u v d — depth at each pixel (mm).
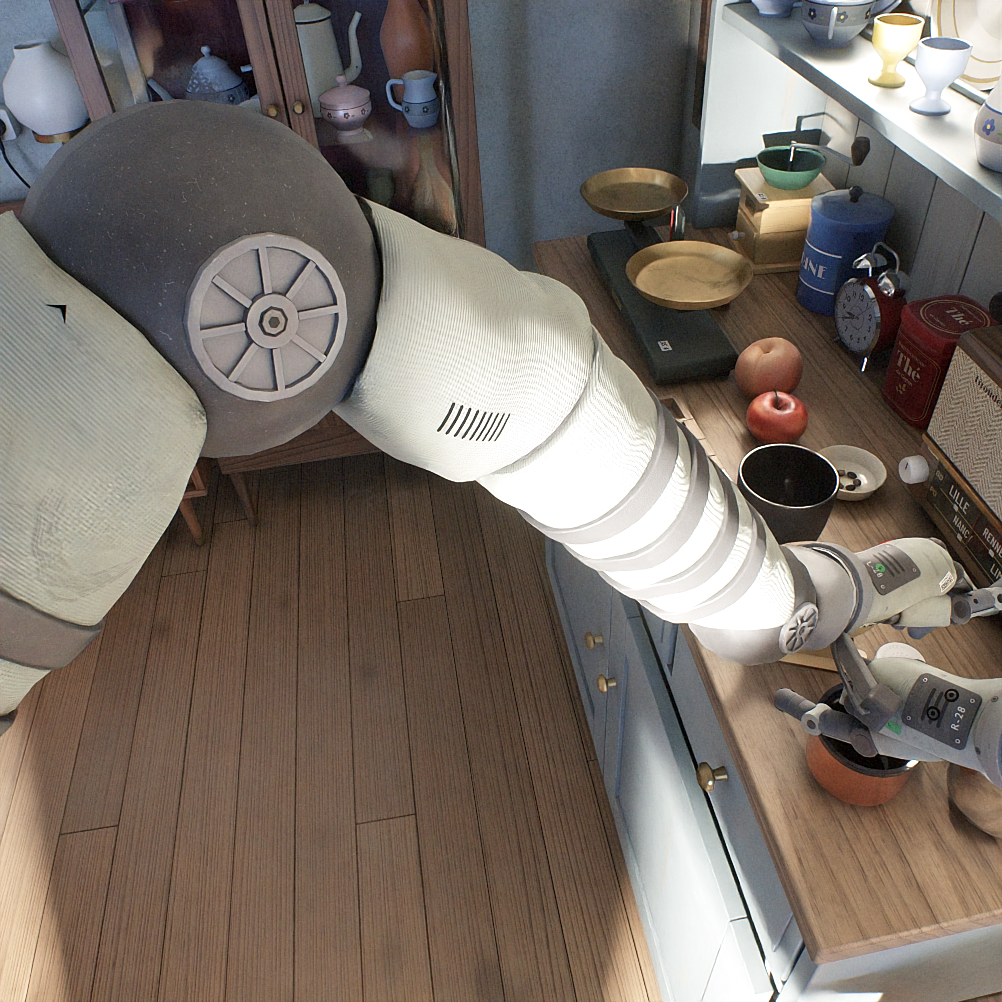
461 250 286
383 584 2026
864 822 664
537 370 293
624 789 1347
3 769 1711
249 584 2050
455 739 1712
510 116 1960
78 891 1519
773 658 495
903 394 1008
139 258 204
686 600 422
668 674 1009
